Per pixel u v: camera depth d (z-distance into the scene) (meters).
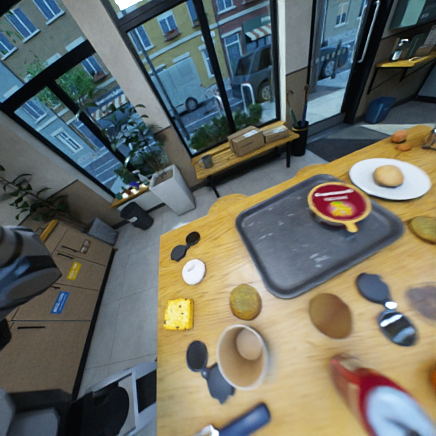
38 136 1.272
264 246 0.371
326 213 0.314
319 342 0.223
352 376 0.140
